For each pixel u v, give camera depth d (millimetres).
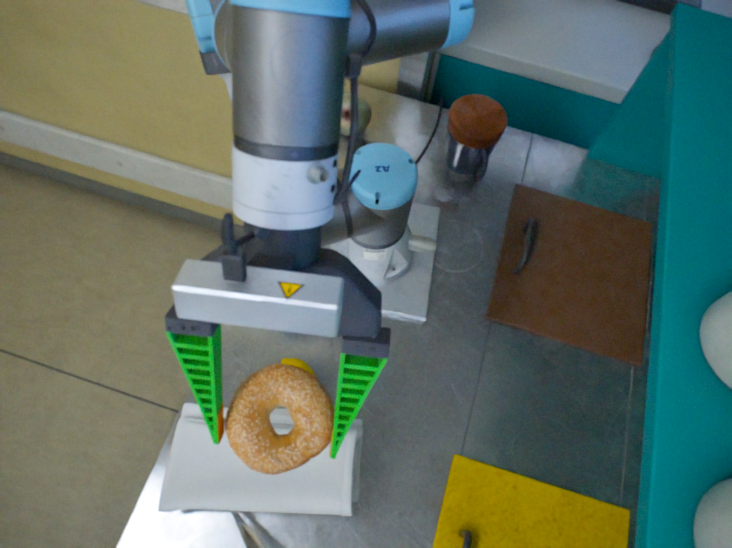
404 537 661
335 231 643
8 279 1660
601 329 799
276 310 282
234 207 316
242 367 740
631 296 828
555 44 1010
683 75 629
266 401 426
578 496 691
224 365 740
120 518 1390
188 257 1741
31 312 1619
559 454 720
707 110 606
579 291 825
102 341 1596
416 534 663
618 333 799
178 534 643
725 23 680
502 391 753
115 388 1538
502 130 827
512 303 808
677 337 475
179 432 656
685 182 556
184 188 1569
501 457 712
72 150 1571
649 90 797
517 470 706
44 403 1503
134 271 1705
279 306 279
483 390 751
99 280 1682
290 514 663
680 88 619
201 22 495
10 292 1642
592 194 920
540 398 752
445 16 365
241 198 305
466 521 668
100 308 1641
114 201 1814
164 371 1570
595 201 913
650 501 412
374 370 375
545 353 783
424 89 1086
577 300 818
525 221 876
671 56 656
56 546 1349
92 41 1145
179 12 1005
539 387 759
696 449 432
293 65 264
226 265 275
